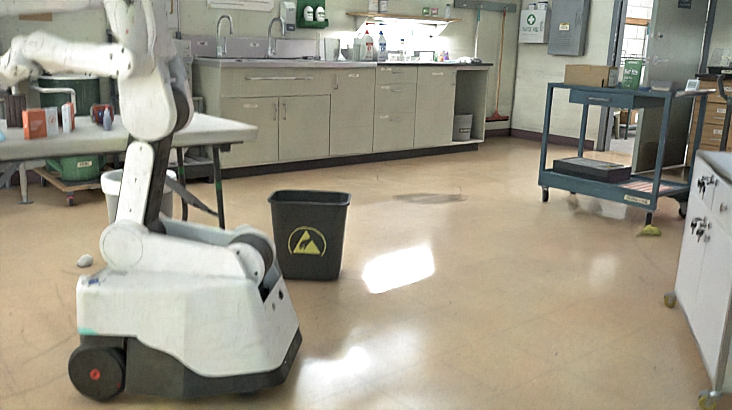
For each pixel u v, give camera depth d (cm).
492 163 614.4
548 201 471.5
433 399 204.9
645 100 414.4
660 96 392.4
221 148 250.9
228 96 485.8
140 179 198.2
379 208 435.7
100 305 186.8
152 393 190.0
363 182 513.5
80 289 186.4
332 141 554.8
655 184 402.1
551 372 224.4
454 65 624.3
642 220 427.9
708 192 239.1
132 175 198.2
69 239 349.2
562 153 685.7
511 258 342.8
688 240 265.6
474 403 203.4
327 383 212.2
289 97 519.0
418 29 674.1
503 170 582.0
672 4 562.8
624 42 845.3
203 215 404.4
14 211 399.0
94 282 189.3
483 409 200.2
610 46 683.9
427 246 358.1
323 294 286.0
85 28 474.0
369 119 575.1
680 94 387.9
